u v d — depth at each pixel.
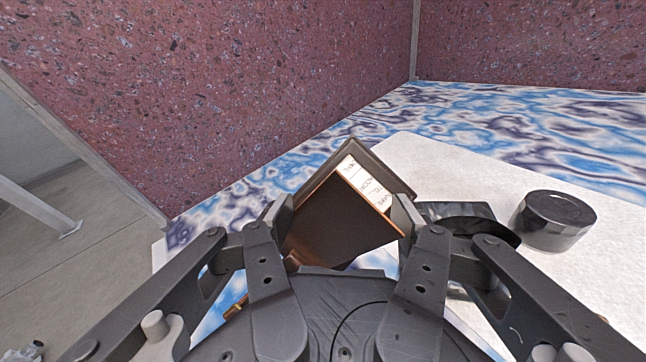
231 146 0.550
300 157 0.627
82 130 0.367
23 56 0.299
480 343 0.225
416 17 0.790
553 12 0.547
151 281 0.067
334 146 0.634
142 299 0.060
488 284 0.078
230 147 0.550
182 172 0.499
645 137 0.395
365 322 0.052
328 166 0.154
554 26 0.558
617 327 0.208
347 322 0.053
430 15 0.768
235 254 0.091
